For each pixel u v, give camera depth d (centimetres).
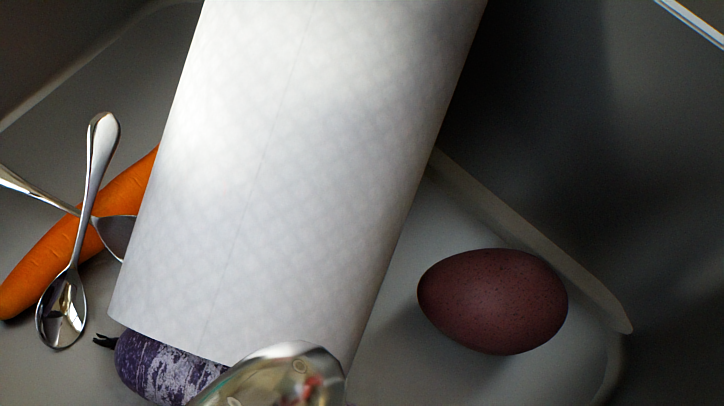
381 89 37.0
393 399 51.5
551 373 51.9
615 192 47.7
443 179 54.8
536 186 51.3
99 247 52.7
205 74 39.5
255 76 37.6
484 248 49.6
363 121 37.2
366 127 37.3
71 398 51.7
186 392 47.2
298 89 37.0
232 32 38.5
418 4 36.4
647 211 47.0
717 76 39.8
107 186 52.8
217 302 38.9
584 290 52.2
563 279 52.8
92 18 56.6
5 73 54.2
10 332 52.9
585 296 52.4
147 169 52.3
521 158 50.8
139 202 52.3
